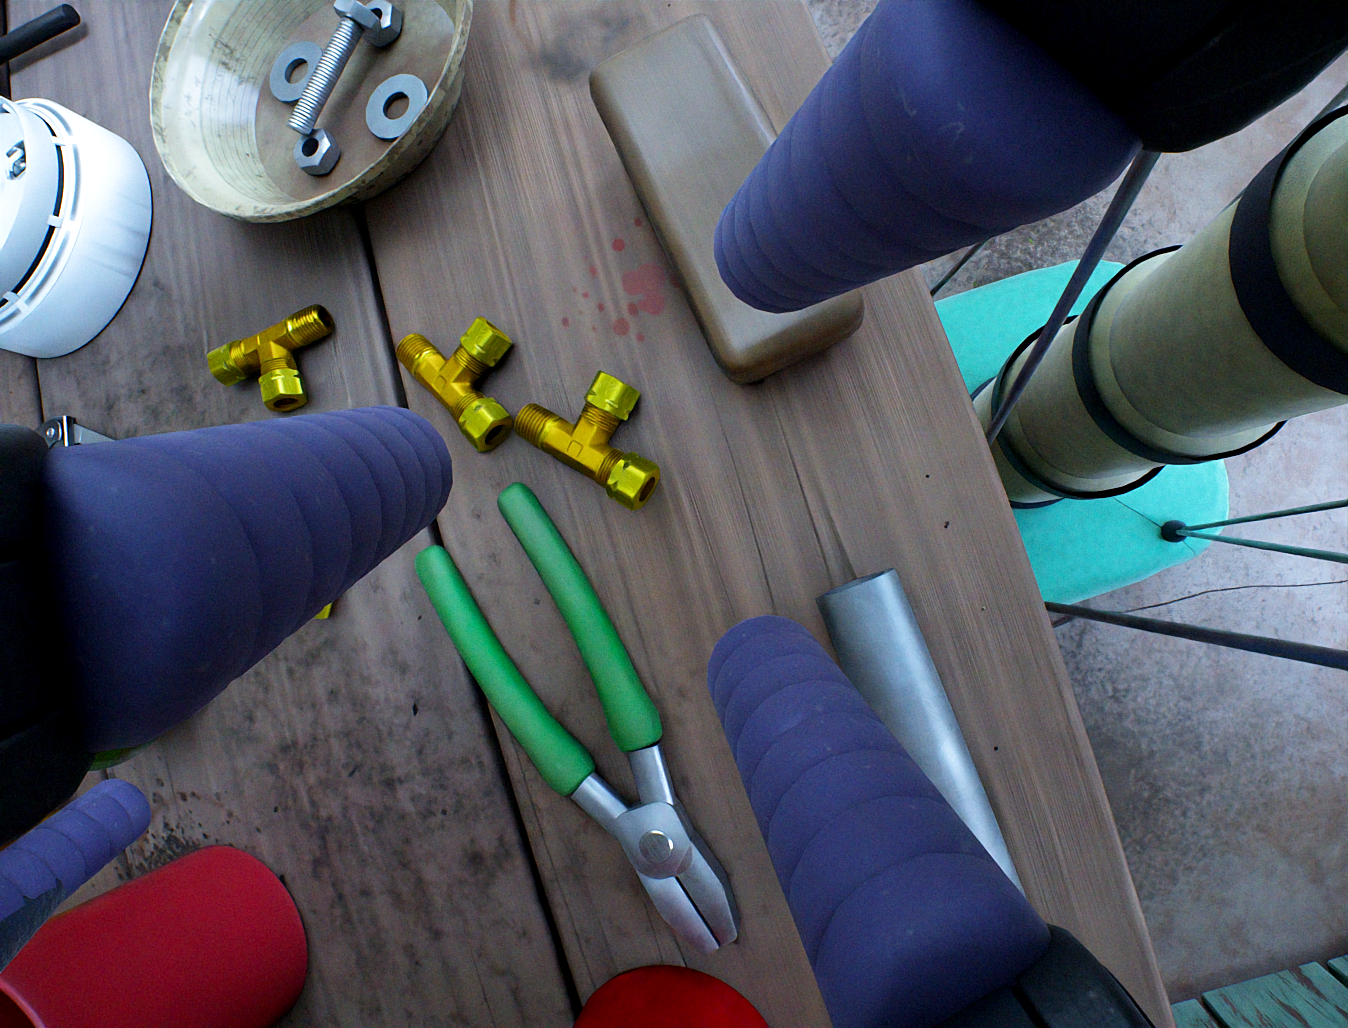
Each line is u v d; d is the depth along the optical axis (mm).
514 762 249
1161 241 1005
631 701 228
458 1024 246
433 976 250
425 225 273
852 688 65
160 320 299
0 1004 208
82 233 273
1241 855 920
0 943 93
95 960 193
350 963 257
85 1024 178
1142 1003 202
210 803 275
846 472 234
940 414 230
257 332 286
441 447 69
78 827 114
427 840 254
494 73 273
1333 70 967
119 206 288
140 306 302
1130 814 956
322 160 273
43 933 197
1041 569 841
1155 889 940
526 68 270
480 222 269
